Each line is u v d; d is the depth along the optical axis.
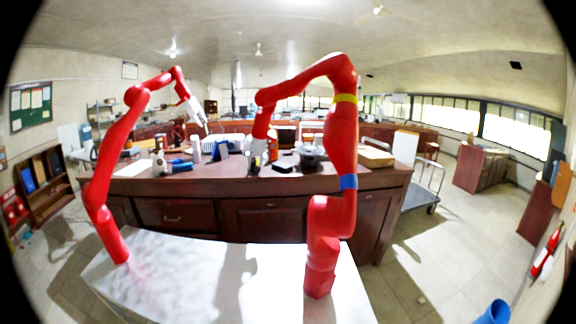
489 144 3.381
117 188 0.707
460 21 1.278
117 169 0.790
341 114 0.397
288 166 0.870
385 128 4.725
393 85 7.049
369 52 4.153
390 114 12.207
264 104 0.632
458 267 0.986
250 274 0.506
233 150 1.177
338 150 0.381
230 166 0.924
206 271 0.490
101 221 0.346
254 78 10.108
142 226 0.817
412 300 0.851
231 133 4.121
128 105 0.477
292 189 0.875
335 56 0.440
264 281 0.484
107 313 0.449
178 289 0.393
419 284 0.969
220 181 0.783
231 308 0.375
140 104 0.489
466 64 2.485
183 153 1.158
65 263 0.513
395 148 4.198
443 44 2.282
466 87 3.516
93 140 2.280
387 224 1.071
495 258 0.854
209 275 0.476
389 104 10.339
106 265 0.353
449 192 2.426
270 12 2.383
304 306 0.400
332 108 0.428
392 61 4.525
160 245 0.554
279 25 2.951
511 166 2.442
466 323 0.463
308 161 0.934
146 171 0.796
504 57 1.255
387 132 4.763
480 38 1.346
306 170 0.898
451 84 3.981
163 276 0.422
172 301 0.345
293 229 0.942
